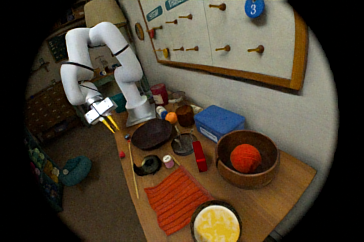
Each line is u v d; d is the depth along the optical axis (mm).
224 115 503
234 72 427
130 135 653
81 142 2245
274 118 404
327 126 272
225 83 520
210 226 209
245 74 395
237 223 202
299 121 336
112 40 483
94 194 1329
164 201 367
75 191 1405
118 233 973
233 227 199
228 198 337
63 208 1231
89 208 1201
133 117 763
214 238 193
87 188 1411
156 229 314
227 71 450
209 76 582
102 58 2753
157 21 681
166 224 315
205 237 198
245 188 311
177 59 705
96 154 1876
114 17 958
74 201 1293
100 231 1000
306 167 337
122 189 1318
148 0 646
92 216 1127
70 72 451
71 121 2854
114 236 955
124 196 1248
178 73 814
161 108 706
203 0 384
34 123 2172
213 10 376
